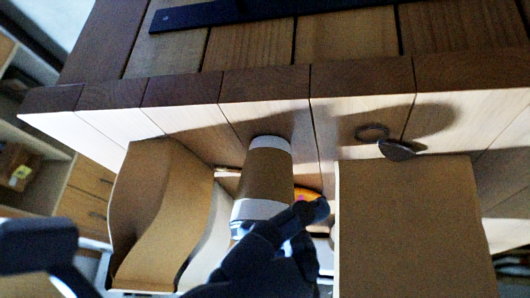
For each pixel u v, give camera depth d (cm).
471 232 28.5
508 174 34.8
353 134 30.2
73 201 175.4
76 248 12.8
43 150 165.6
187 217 35.9
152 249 33.2
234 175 44.7
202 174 40.5
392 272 29.7
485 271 26.8
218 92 28.4
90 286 13.0
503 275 487.3
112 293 241.5
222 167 41.2
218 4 35.9
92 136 37.3
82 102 32.4
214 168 41.0
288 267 17.6
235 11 34.6
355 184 34.3
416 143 30.5
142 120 32.1
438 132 28.2
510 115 24.7
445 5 28.5
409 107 25.1
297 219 20.0
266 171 29.4
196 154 39.0
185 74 30.4
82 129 35.7
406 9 29.4
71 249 12.3
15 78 164.4
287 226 19.5
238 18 34.0
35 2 136.2
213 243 45.9
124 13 40.7
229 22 34.2
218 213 46.4
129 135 35.9
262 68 28.3
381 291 29.2
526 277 475.9
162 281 36.9
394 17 29.4
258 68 28.4
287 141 33.1
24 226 11.5
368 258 30.8
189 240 38.0
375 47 28.3
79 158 179.9
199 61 33.1
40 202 167.8
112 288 29.5
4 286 187.3
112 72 35.9
